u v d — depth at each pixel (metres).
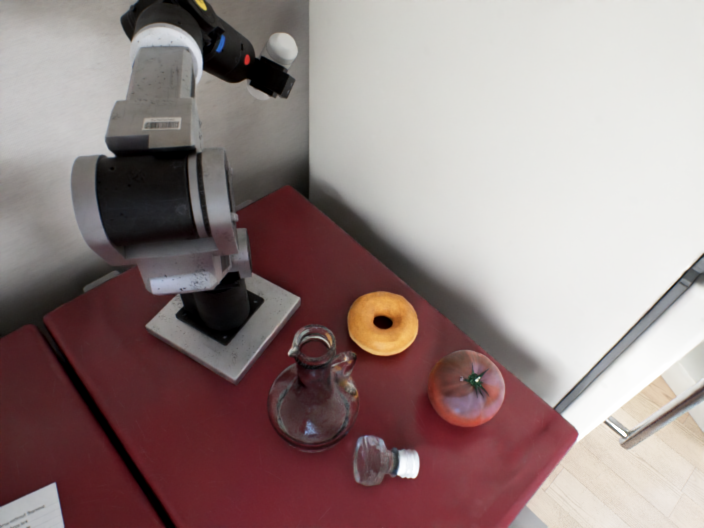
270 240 0.823
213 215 0.315
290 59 0.646
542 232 0.656
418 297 0.774
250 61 0.589
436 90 0.665
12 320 0.810
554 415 0.668
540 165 0.605
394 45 0.679
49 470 0.582
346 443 0.626
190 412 0.636
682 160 0.483
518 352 0.822
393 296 0.726
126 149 0.322
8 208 0.690
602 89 0.504
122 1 0.627
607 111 0.512
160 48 0.404
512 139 0.616
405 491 0.596
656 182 0.512
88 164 0.304
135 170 0.307
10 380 0.646
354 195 0.945
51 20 0.586
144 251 0.349
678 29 0.431
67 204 0.749
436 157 0.730
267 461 0.606
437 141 0.712
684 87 0.450
